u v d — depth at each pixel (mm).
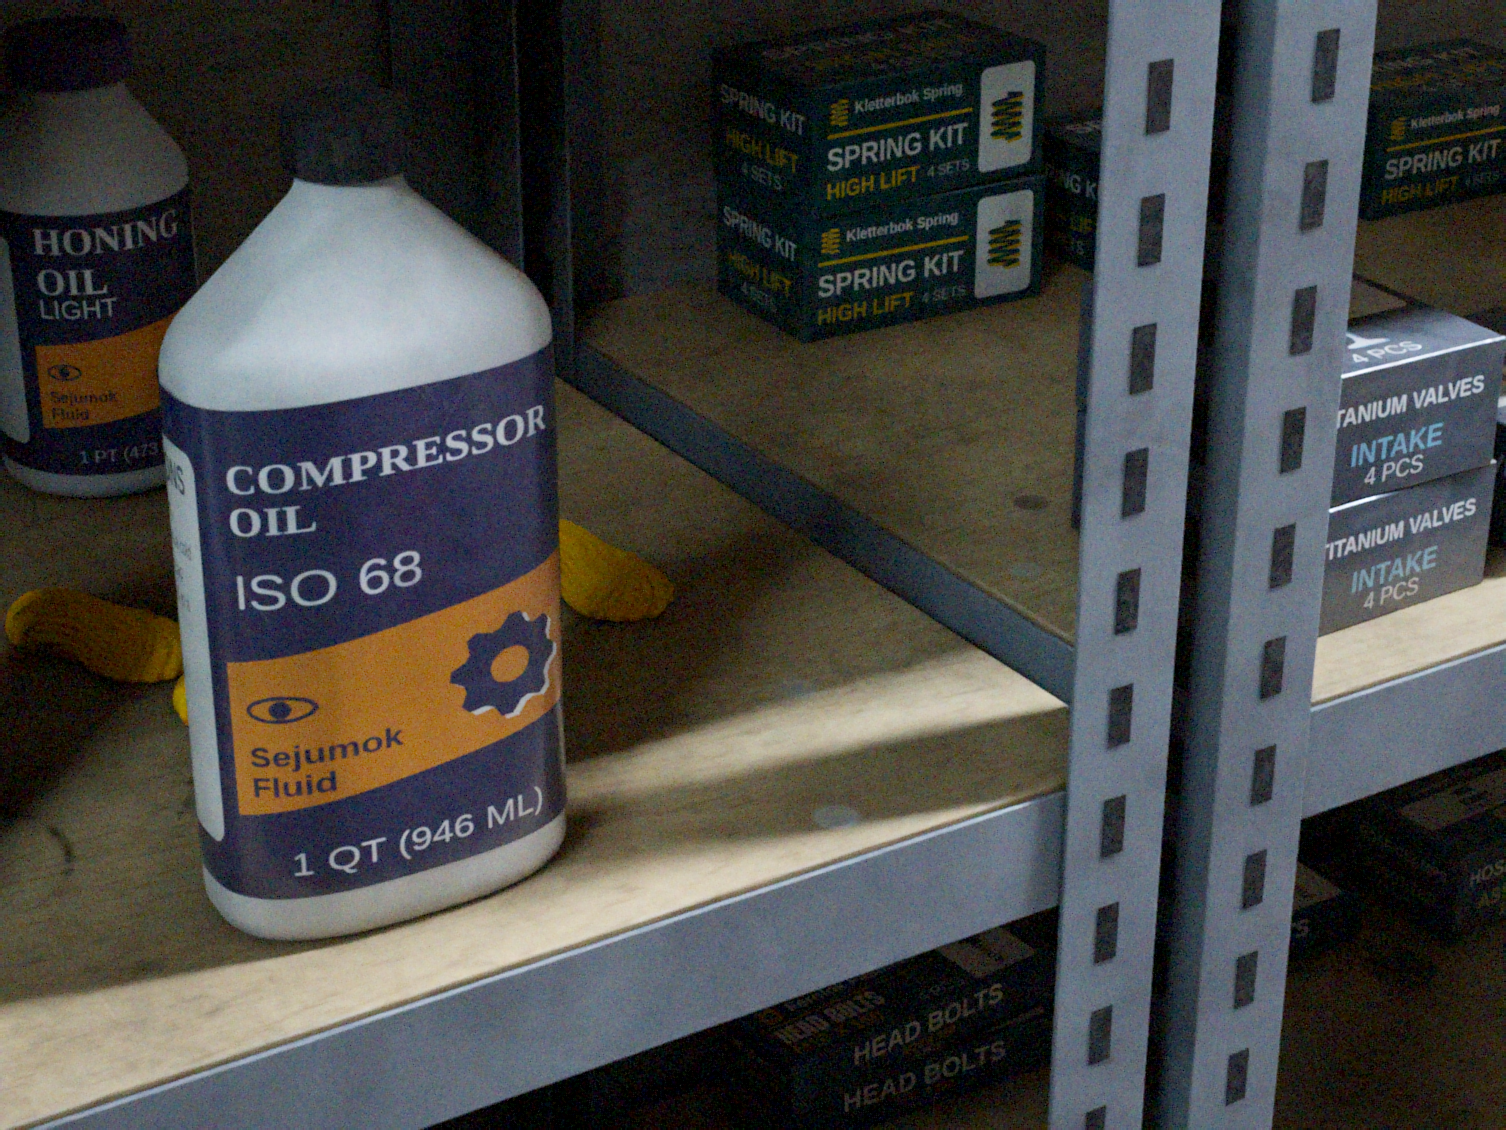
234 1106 753
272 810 773
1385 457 953
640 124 1255
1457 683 960
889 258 1217
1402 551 974
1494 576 1011
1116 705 872
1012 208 1240
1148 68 788
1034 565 1018
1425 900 1590
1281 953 957
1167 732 889
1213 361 863
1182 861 933
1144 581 859
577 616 980
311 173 725
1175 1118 969
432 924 805
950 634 969
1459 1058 1486
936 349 1208
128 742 900
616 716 916
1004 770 885
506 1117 1404
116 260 1027
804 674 942
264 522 738
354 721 769
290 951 793
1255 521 876
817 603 990
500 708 793
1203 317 862
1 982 779
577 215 1240
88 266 1025
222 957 790
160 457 1065
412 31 1167
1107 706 870
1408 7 1476
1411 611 985
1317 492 886
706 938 821
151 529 1043
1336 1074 1473
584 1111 1389
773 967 839
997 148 1228
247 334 724
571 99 1218
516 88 1161
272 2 1143
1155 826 901
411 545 758
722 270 1261
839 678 940
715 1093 1456
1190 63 796
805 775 882
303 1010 767
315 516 741
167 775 881
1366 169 1353
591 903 816
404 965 787
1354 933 1583
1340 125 835
